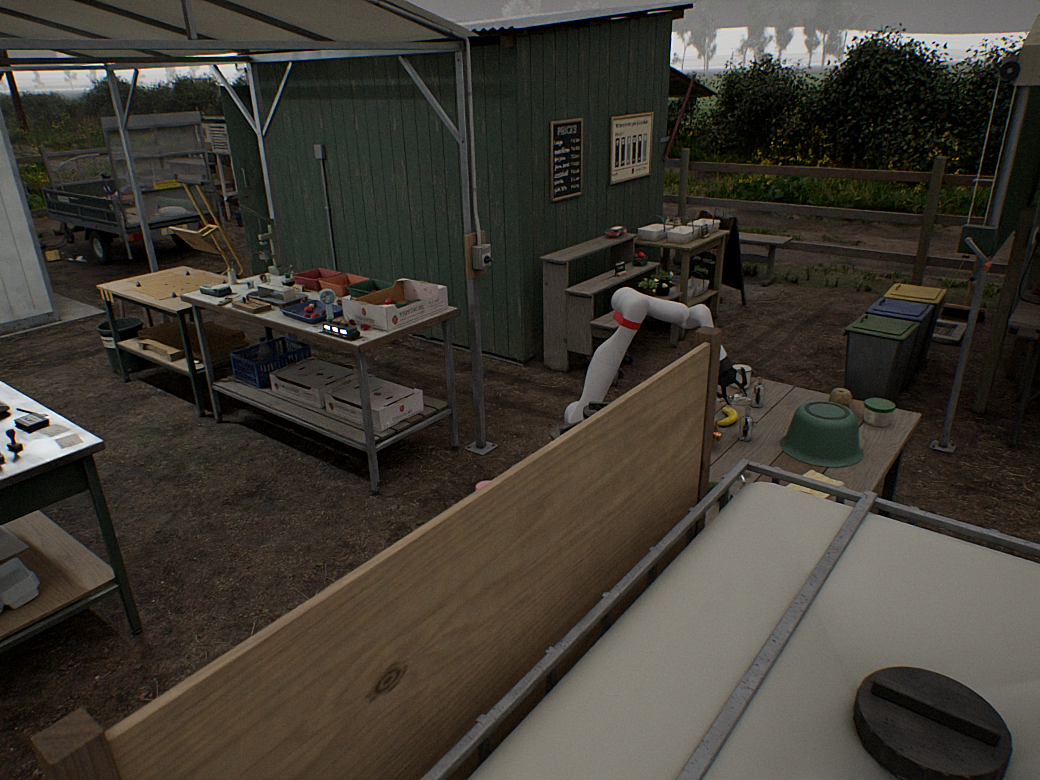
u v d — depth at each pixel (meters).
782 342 5.890
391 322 3.720
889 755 0.932
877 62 12.636
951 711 0.944
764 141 13.919
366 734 0.950
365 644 0.908
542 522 1.179
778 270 7.899
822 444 2.462
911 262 6.848
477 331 4.084
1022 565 1.309
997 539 1.394
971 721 0.930
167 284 5.189
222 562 3.429
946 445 4.196
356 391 4.196
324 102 6.001
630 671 1.109
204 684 0.731
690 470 1.637
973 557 1.335
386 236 6.064
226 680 0.752
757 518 1.471
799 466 2.474
